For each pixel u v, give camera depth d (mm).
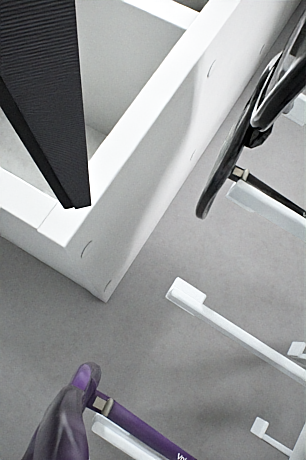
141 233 358
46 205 203
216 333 373
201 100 296
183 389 357
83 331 374
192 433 344
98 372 138
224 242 403
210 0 249
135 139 215
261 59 466
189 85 245
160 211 388
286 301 383
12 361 366
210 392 356
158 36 264
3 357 367
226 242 403
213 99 335
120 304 383
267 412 350
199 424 347
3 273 394
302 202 418
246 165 434
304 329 374
